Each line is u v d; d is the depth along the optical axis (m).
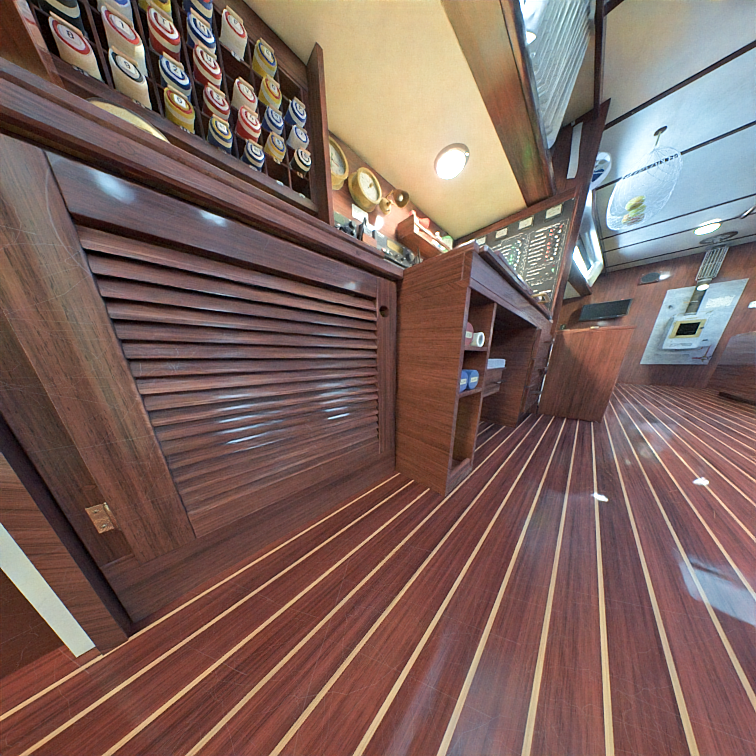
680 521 0.438
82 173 0.174
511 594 0.306
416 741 0.189
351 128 0.694
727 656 0.241
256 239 0.266
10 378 0.180
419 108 0.641
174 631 0.267
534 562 0.353
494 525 0.432
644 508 0.477
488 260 0.397
